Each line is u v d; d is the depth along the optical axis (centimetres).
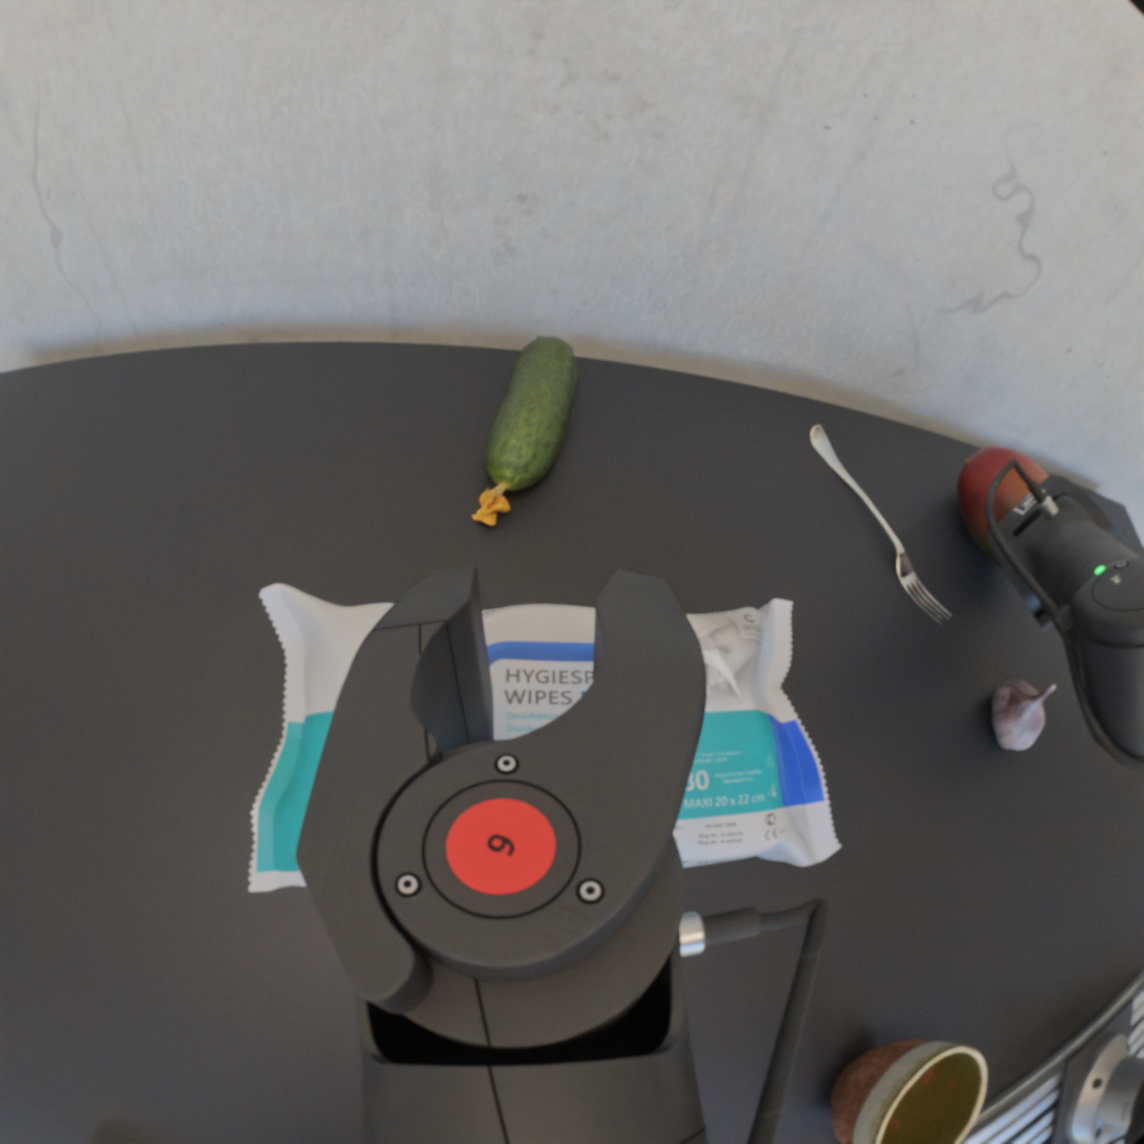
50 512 29.3
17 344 39.5
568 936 6.7
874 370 49.3
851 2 17.9
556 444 34.7
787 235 37.1
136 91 20.9
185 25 17.6
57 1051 12.9
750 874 26.1
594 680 11.1
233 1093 15.6
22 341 39.4
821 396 53.8
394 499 34.2
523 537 34.3
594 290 44.1
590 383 42.1
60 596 26.7
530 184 34.8
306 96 25.9
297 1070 17.4
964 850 27.7
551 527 34.9
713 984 22.9
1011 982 22.5
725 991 22.7
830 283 40.8
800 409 45.4
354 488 34.2
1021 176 25.5
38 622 25.5
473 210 36.8
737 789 21.1
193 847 22.2
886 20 18.2
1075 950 23.4
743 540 36.9
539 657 22.1
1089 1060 15.1
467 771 9.2
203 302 41.7
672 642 12.4
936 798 29.4
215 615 28.5
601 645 12.9
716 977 23.1
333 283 42.2
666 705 10.5
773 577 35.8
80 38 14.3
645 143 31.2
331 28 21.4
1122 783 31.6
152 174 28.2
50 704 23.4
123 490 31.3
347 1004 20.0
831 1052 20.7
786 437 43.1
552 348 36.5
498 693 21.1
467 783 9.0
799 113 27.1
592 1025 6.4
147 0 14.3
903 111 24.5
